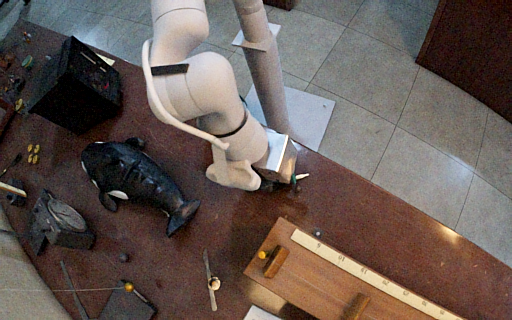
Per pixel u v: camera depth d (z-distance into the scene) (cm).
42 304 58.8
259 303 58.9
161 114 29.7
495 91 133.3
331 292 47.9
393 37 176.4
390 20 181.8
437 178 142.9
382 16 183.9
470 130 147.0
